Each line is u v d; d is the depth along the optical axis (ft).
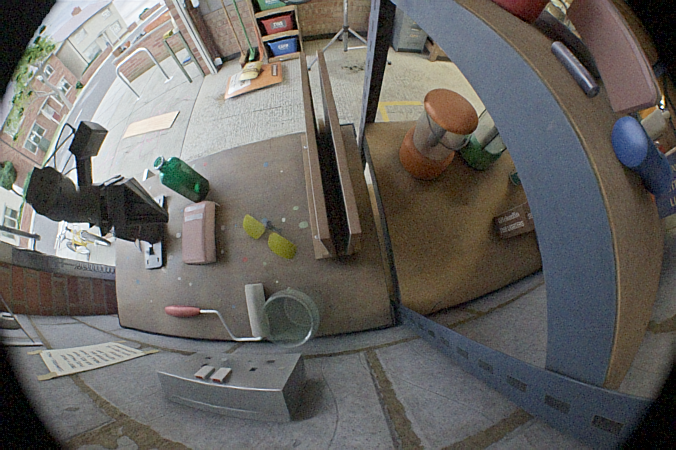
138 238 1.058
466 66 0.299
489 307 0.969
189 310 1.091
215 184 1.390
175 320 1.138
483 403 0.287
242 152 1.451
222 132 5.005
